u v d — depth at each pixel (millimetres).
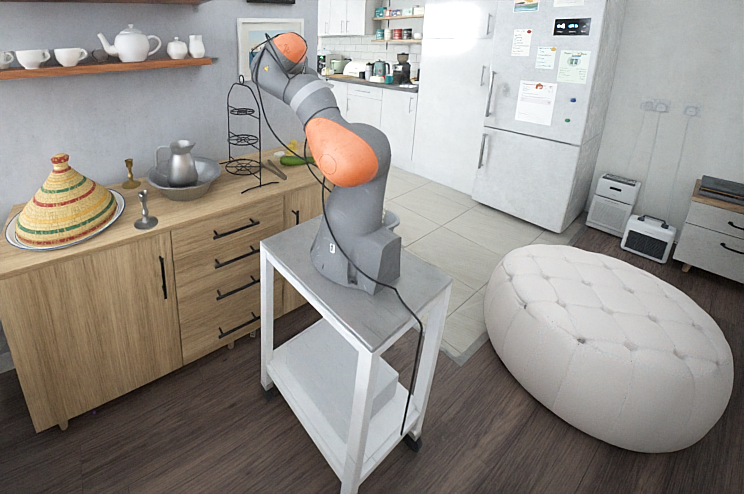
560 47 1855
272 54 1014
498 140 2236
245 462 950
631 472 781
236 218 1178
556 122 1912
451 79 2581
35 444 991
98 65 1065
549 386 978
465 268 1769
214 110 1536
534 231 2054
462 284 1652
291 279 889
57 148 1229
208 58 1255
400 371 1220
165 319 1102
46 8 1135
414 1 3367
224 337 1252
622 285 1082
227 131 1591
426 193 2666
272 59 1013
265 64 1022
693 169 1710
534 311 1075
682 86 1733
